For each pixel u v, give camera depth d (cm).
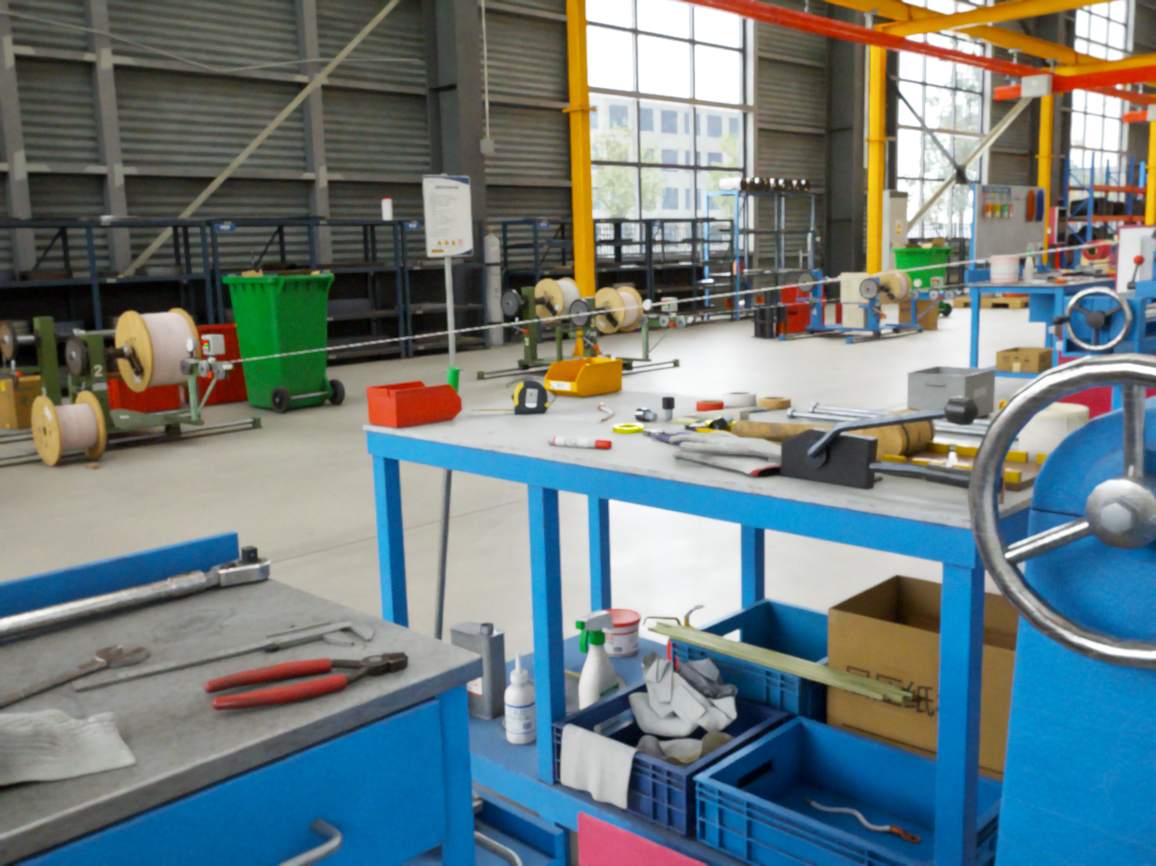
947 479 139.0
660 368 1008.7
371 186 1296.8
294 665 87.6
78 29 1044.9
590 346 933.3
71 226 951.9
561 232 1414.5
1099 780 81.2
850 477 149.5
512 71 1440.6
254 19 1173.0
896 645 185.2
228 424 717.0
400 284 1167.8
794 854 160.3
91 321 996.6
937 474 139.9
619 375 255.6
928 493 144.9
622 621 252.5
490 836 108.4
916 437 165.1
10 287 944.4
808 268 1809.6
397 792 86.4
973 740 137.7
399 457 211.8
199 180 1143.3
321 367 826.4
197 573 110.5
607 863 170.3
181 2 1111.5
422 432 206.1
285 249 1223.0
